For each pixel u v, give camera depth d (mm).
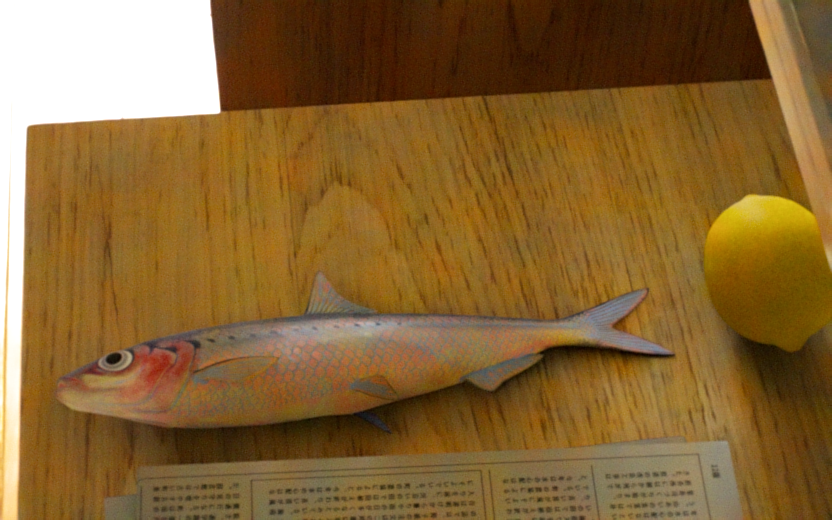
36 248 923
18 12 2157
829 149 494
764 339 871
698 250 927
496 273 917
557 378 880
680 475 742
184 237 928
